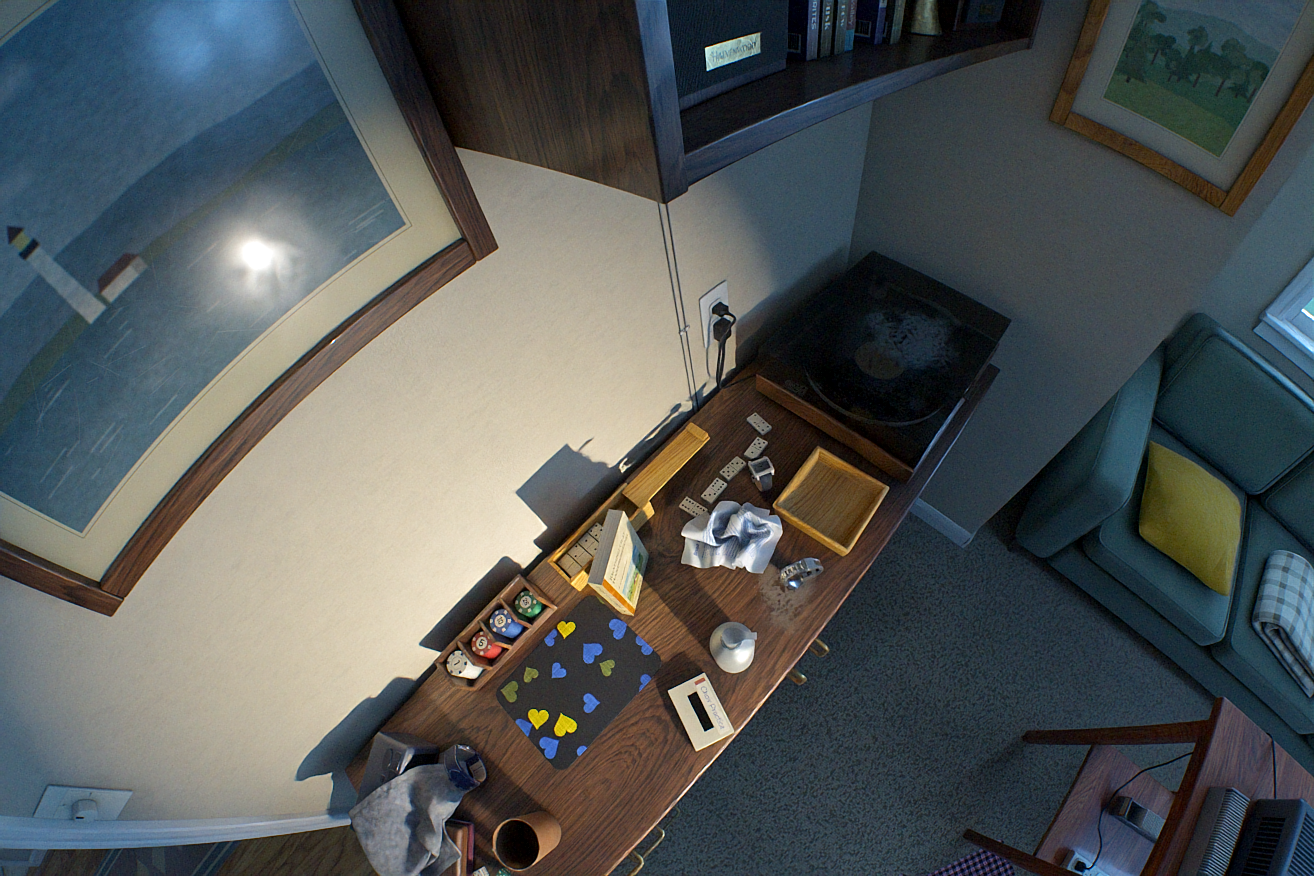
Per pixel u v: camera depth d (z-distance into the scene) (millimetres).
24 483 145
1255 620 882
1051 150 560
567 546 744
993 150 629
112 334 172
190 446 257
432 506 535
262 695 435
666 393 810
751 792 1253
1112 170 512
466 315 425
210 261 208
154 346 201
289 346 292
